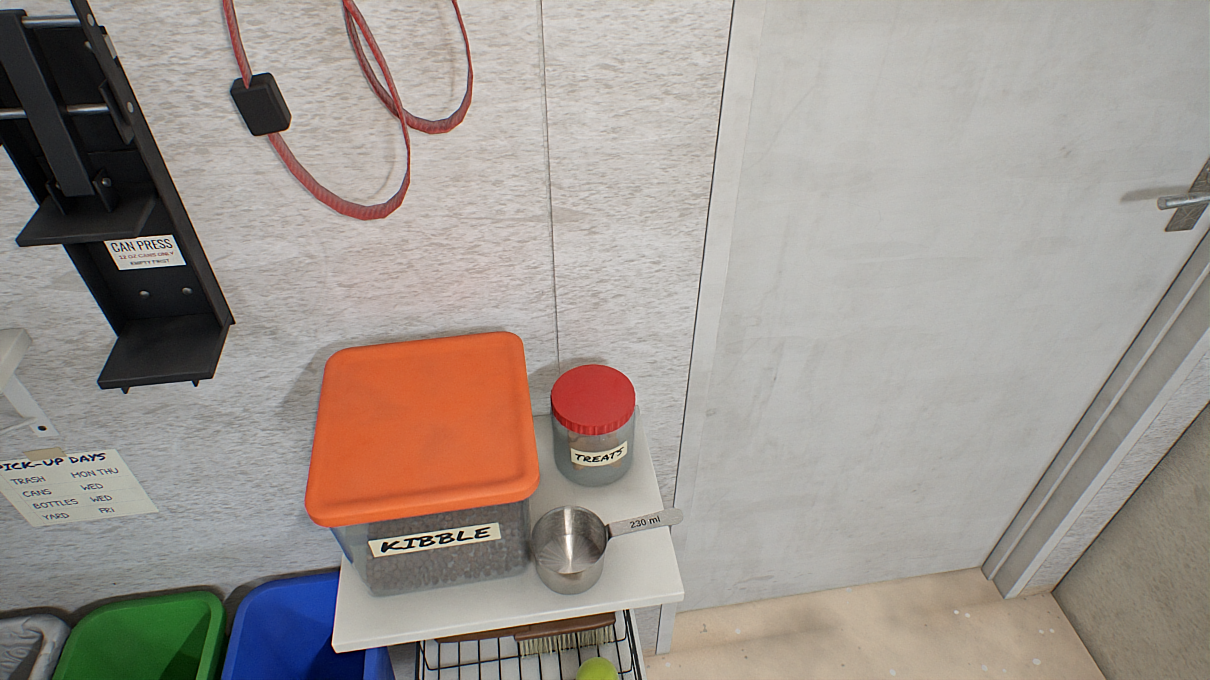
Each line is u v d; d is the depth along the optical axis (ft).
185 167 2.163
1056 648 5.051
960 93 2.727
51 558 3.246
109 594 3.492
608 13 2.068
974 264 3.337
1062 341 3.821
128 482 3.002
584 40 2.108
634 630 4.005
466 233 2.476
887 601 5.278
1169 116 2.959
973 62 2.649
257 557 3.491
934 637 5.090
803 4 2.404
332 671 4.063
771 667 4.916
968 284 3.418
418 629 2.444
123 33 1.898
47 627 3.341
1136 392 3.977
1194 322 3.596
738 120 2.361
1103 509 4.617
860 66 2.586
